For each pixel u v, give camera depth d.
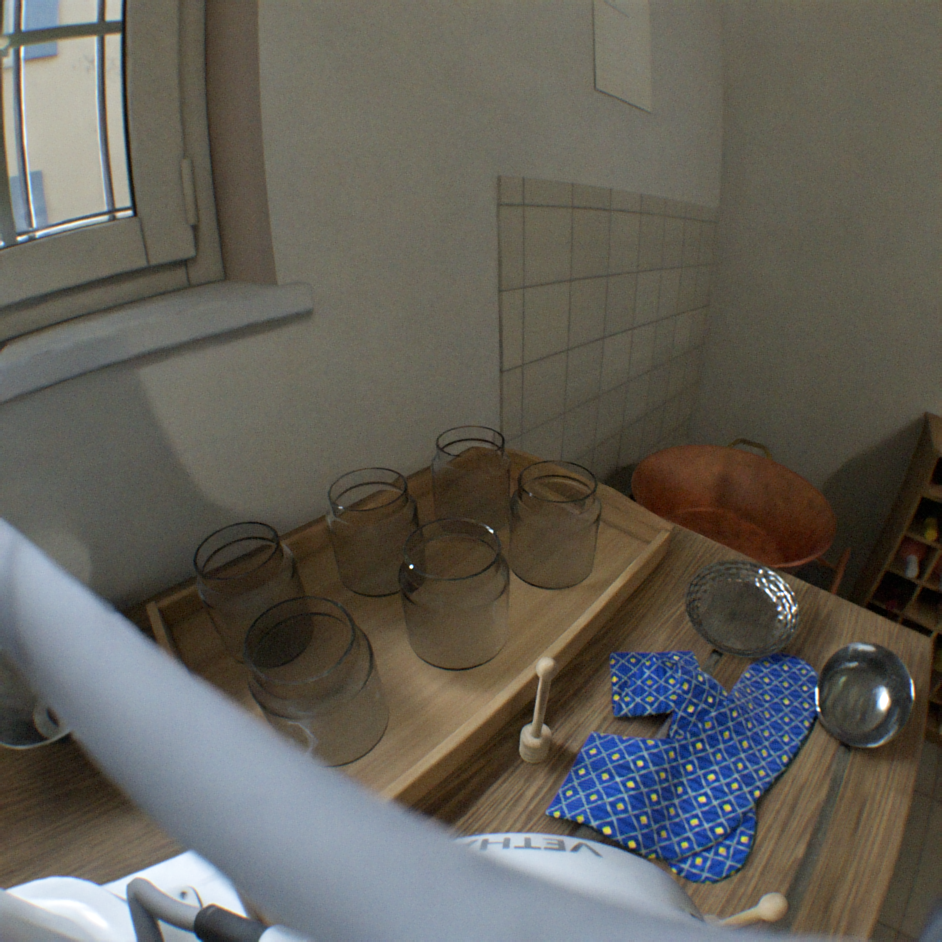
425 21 0.406
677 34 0.746
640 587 0.426
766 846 0.198
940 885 0.469
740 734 0.267
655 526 0.458
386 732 0.293
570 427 0.876
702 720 0.275
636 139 0.756
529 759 0.277
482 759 0.282
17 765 0.215
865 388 0.996
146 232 0.430
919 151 0.677
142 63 0.341
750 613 0.374
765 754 0.254
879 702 0.257
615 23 0.603
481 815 0.245
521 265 0.641
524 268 0.647
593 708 0.314
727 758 0.255
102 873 0.169
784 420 1.202
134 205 0.431
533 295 0.680
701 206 1.021
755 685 0.308
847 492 1.111
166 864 0.179
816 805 0.213
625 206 0.780
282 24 0.314
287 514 0.514
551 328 0.737
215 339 0.395
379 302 0.512
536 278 0.673
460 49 0.451
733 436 1.343
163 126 0.393
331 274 0.458
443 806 0.251
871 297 0.910
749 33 0.834
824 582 0.850
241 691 0.315
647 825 0.216
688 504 0.944
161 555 0.414
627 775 0.245
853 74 0.706
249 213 0.425
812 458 1.169
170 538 0.417
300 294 0.418
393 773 0.265
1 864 0.143
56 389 0.301
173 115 0.395
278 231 0.402
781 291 1.087
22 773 0.211
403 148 0.459
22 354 0.271
